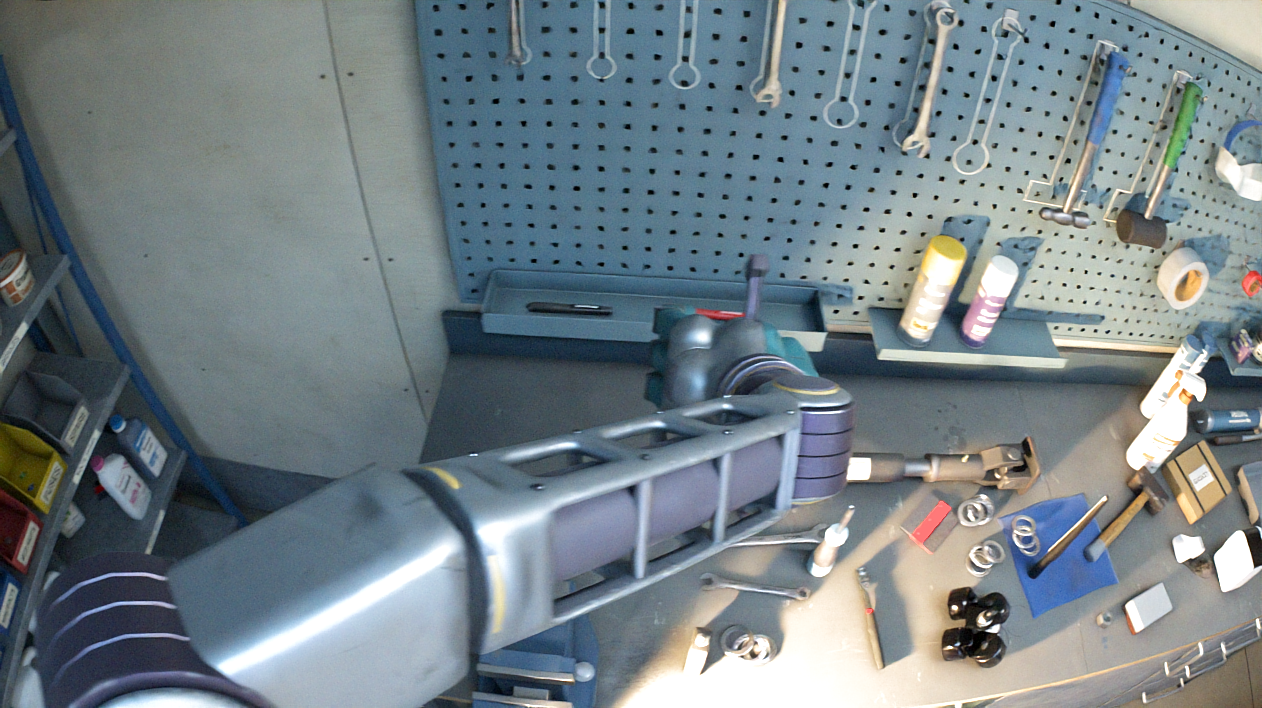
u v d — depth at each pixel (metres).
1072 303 1.166
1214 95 0.786
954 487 1.173
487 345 1.353
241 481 1.925
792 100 0.936
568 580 0.961
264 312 1.355
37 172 0.964
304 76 0.958
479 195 1.087
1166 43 0.750
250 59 0.929
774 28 0.824
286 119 1.015
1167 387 1.198
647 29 0.873
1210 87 0.778
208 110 0.994
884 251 1.119
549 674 0.799
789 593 1.034
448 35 0.886
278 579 0.218
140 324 1.414
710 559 1.084
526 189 1.111
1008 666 0.918
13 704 0.792
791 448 0.431
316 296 1.312
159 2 0.831
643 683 0.936
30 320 0.991
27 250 1.240
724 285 1.191
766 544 1.100
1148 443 1.124
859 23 0.837
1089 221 0.951
